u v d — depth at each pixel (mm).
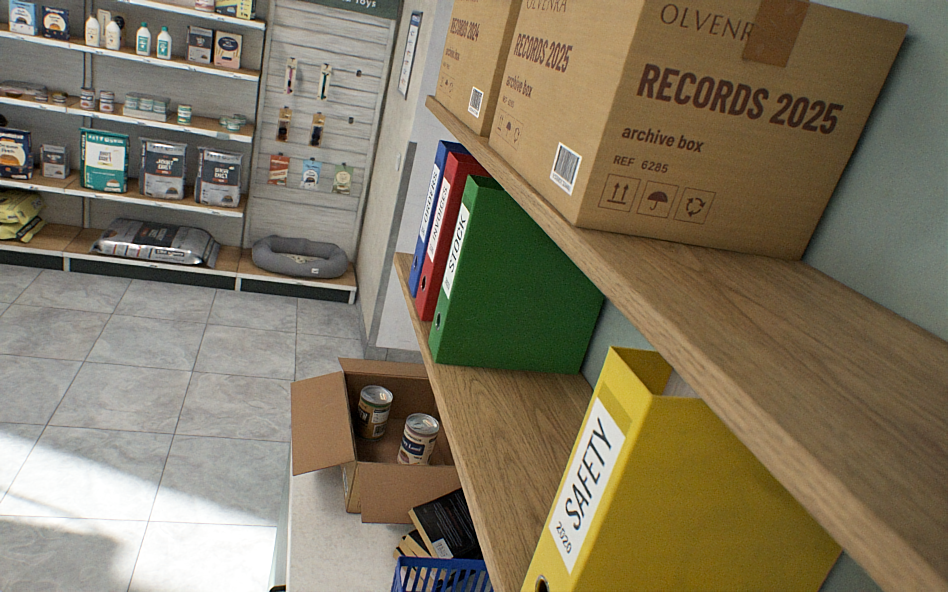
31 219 4027
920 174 609
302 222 4427
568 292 1109
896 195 629
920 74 622
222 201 3928
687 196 664
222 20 3593
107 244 3852
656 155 641
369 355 3661
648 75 607
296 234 4456
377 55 4050
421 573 1182
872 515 303
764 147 651
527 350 1145
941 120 596
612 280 560
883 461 350
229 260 4194
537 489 867
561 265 1085
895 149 637
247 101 4054
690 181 657
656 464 527
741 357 441
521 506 830
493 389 1082
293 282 4124
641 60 600
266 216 4375
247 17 3678
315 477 1401
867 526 304
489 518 798
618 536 555
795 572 624
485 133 1056
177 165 3826
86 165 3743
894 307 617
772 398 393
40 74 3827
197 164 3857
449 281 1095
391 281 3503
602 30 653
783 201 680
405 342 3671
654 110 621
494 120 983
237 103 4051
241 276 4058
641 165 643
